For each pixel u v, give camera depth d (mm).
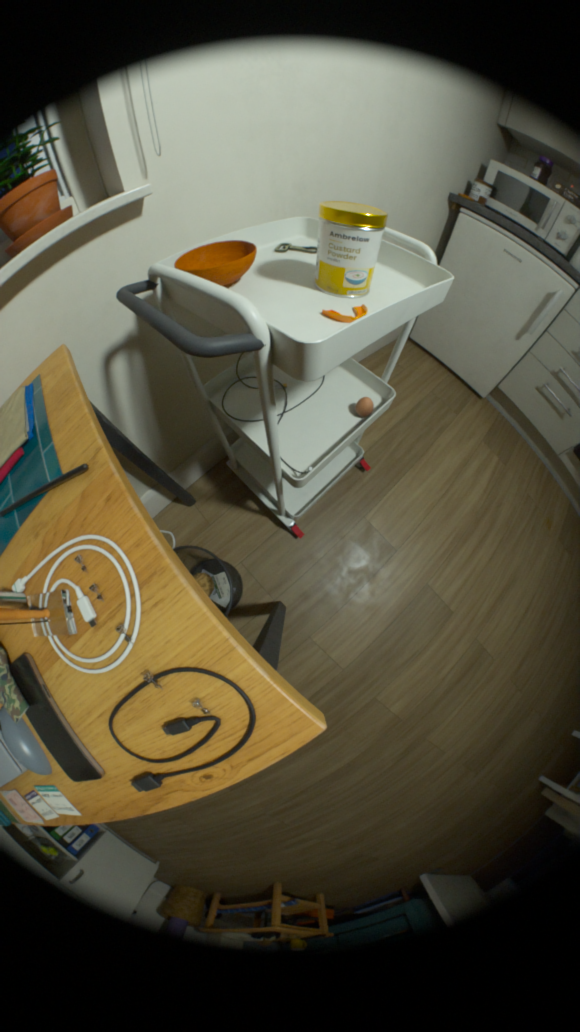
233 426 559
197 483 981
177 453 803
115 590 170
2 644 137
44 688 127
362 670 777
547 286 450
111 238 206
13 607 154
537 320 566
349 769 632
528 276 487
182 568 190
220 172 199
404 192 390
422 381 1163
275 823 512
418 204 453
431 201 451
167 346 478
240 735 139
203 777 121
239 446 918
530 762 501
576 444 772
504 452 1054
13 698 99
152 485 820
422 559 900
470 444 1058
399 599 856
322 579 880
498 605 833
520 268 489
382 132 165
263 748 135
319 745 677
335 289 278
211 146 139
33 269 148
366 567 893
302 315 272
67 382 239
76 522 186
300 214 367
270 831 487
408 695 738
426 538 925
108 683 144
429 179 346
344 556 905
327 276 265
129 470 680
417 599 855
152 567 177
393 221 500
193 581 190
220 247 278
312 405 608
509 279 565
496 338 820
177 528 926
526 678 708
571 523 939
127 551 180
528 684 695
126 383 470
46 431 214
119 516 189
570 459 831
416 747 652
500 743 600
